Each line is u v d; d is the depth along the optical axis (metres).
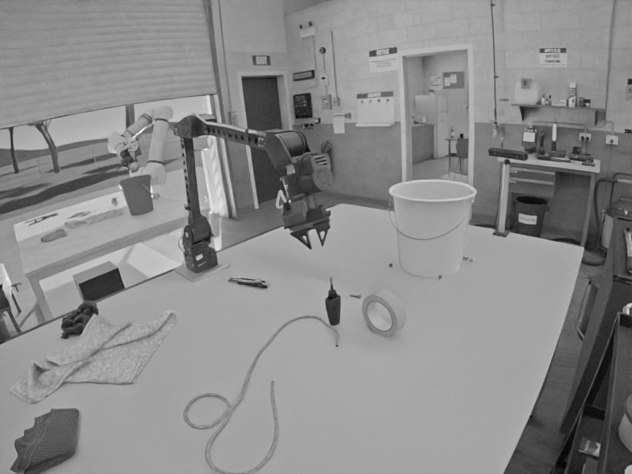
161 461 0.535
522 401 0.588
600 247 2.861
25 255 1.905
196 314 1.002
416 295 0.999
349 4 4.237
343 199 5.537
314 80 5.120
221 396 0.679
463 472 0.476
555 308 0.846
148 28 3.528
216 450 0.561
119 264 3.207
